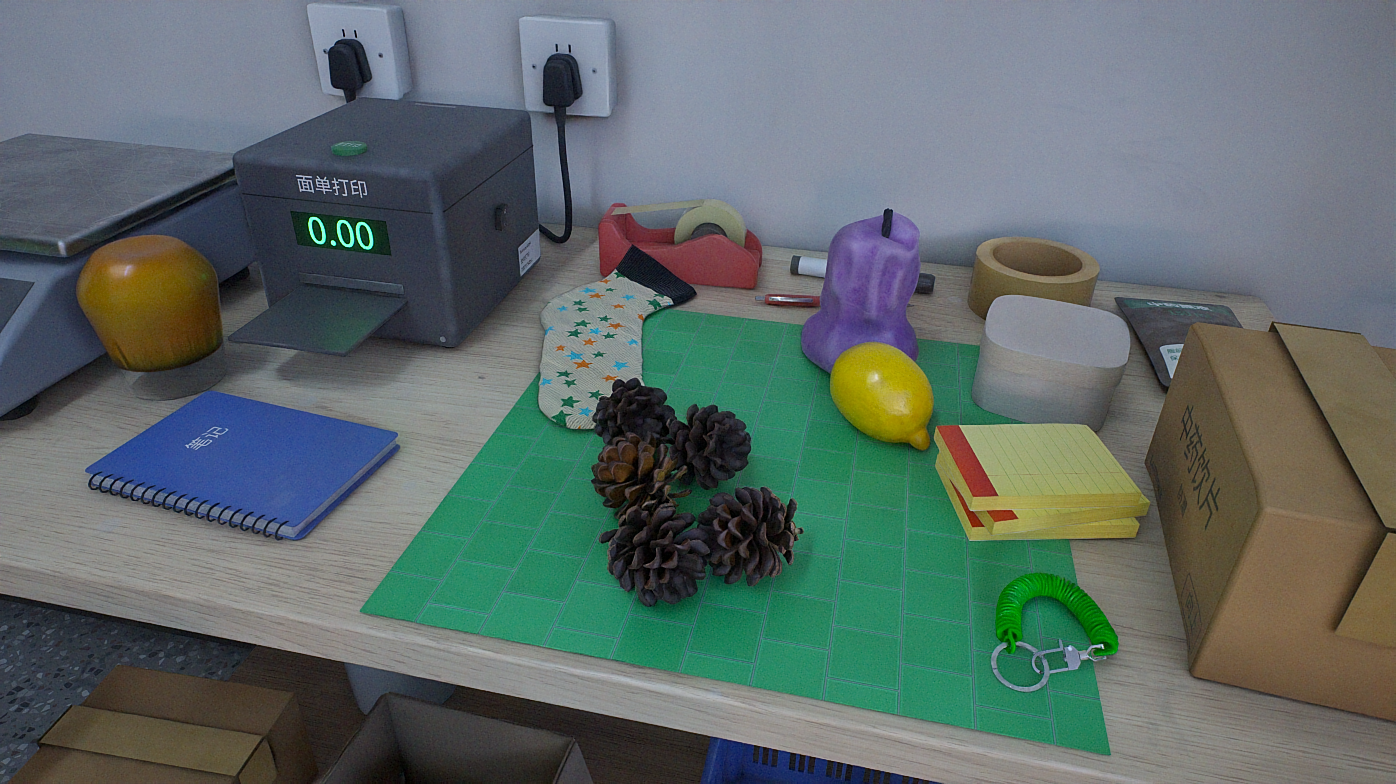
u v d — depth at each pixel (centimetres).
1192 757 41.9
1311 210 81.2
